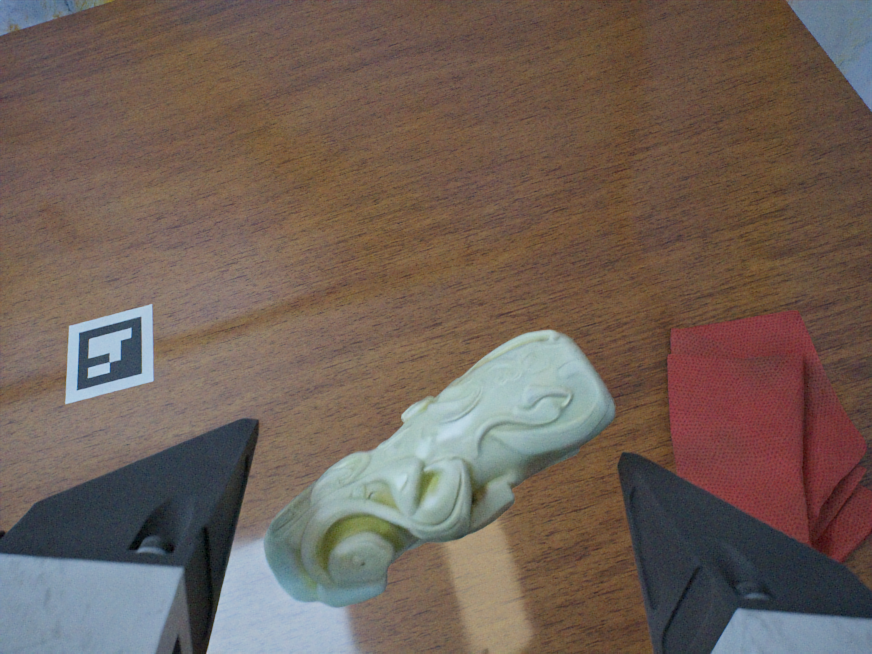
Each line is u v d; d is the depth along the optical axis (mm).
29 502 518
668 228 544
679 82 609
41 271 618
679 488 172
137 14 764
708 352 489
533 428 166
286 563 172
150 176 651
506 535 457
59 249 626
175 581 116
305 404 521
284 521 176
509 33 667
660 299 518
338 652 440
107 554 122
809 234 524
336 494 172
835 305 496
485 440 166
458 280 551
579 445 173
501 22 675
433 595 447
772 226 532
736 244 529
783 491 421
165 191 640
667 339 503
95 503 137
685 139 580
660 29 640
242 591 466
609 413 169
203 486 147
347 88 665
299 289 569
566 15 666
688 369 480
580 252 546
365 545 165
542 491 467
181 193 636
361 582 167
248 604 462
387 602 449
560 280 537
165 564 121
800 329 490
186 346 560
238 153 648
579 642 423
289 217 604
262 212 611
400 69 666
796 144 562
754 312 502
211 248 602
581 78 628
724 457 448
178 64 717
